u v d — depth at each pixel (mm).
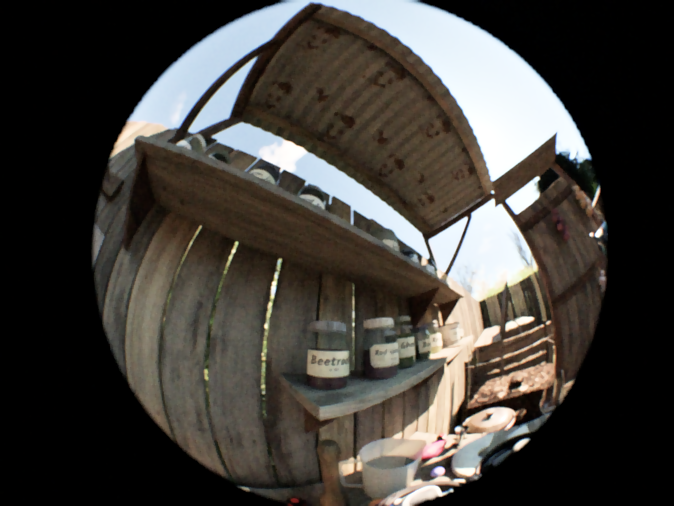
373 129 617
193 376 105
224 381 150
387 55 235
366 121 578
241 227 264
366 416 274
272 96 406
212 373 142
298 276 394
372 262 383
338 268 409
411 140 656
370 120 576
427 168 798
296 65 280
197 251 229
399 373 255
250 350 228
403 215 1154
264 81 311
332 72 338
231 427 82
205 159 132
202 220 231
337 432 203
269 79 313
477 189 852
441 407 460
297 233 288
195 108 126
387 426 274
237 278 282
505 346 784
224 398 124
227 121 352
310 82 379
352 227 292
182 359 107
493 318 2718
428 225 1227
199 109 144
